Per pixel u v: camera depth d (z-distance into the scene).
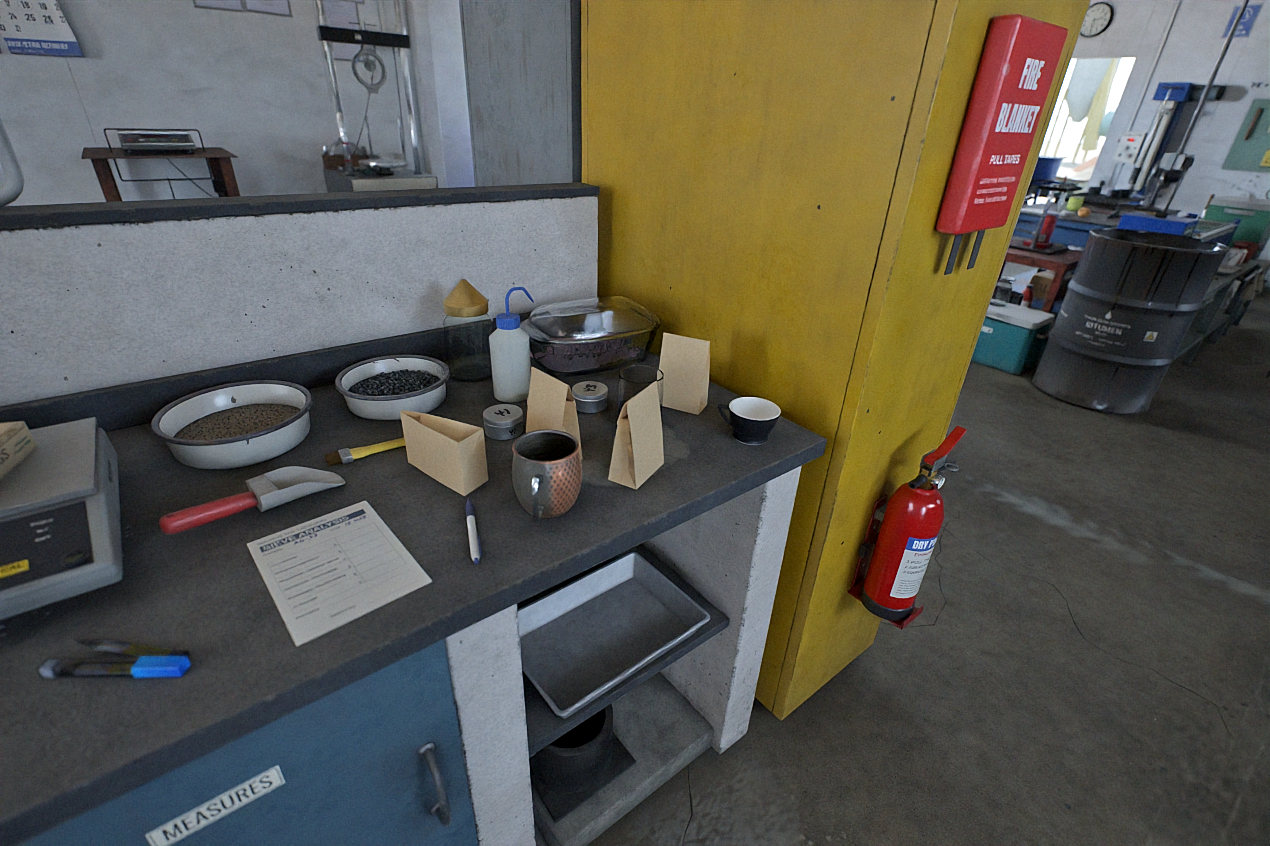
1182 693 1.634
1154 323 2.974
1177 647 1.779
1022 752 1.461
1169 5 5.950
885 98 0.860
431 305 1.244
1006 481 2.564
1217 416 3.247
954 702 1.578
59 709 0.540
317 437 0.982
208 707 0.548
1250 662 1.741
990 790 1.374
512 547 0.761
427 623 0.647
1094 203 4.742
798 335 1.097
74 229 0.865
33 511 0.650
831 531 1.181
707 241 1.214
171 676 0.573
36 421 0.908
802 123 0.975
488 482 0.888
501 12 1.580
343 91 3.701
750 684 1.360
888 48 0.839
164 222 0.925
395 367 1.167
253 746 0.586
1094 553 2.156
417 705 0.704
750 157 1.074
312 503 0.825
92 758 0.502
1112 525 2.313
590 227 1.410
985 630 1.807
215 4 3.191
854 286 0.980
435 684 0.708
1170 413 3.255
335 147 3.638
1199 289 2.902
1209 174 6.047
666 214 1.288
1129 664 1.715
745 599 1.179
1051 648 1.755
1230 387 3.627
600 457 0.965
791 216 1.040
